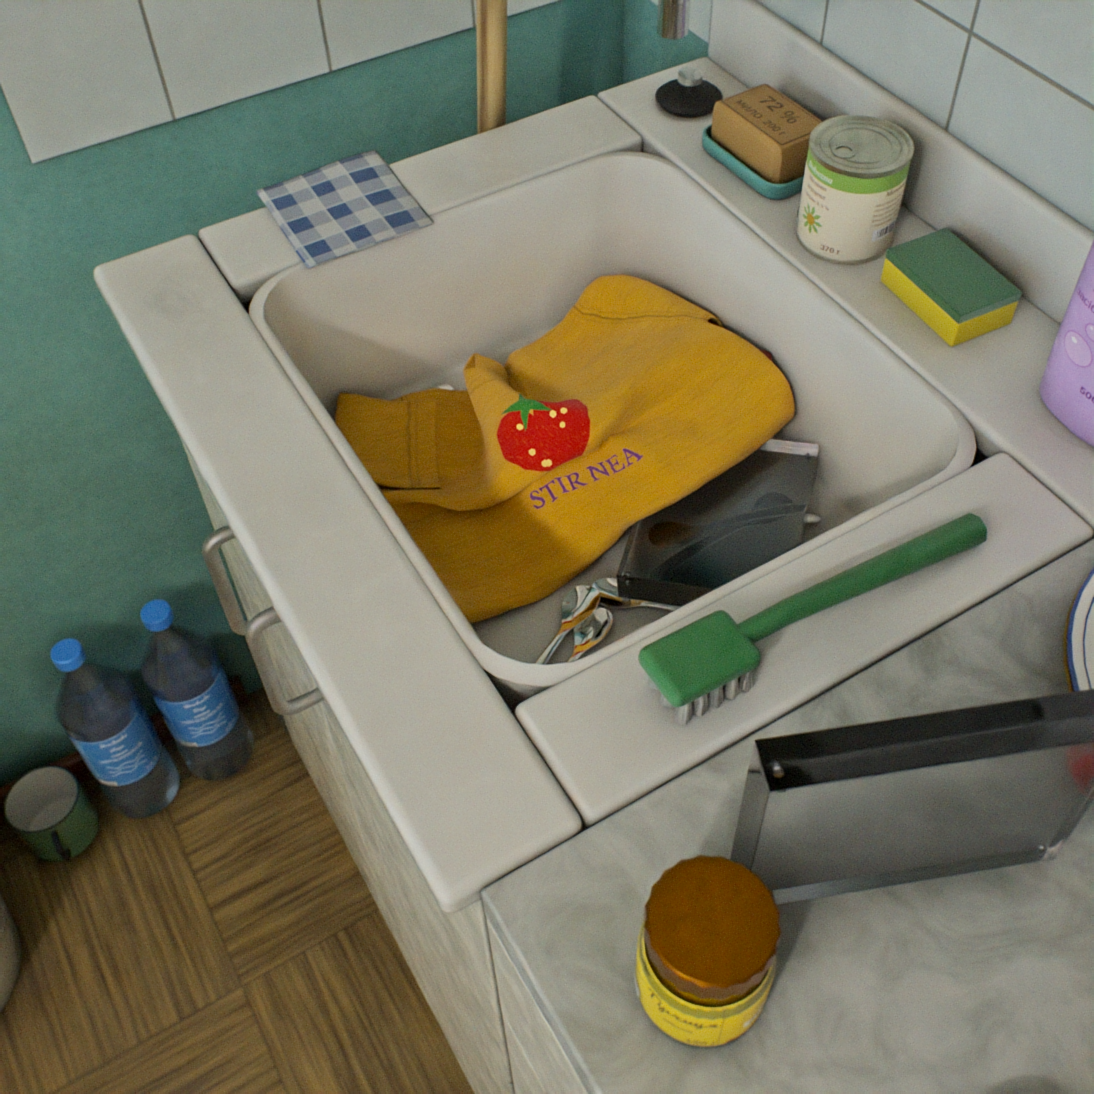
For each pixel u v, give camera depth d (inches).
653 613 36.15
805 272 36.87
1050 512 30.55
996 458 31.77
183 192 44.67
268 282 36.92
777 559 29.80
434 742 26.56
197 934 57.91
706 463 36.85
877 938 23.73
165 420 51.15
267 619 31.52
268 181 46.24
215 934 57.90
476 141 41.53
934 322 34.79
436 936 36.29
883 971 23.32
